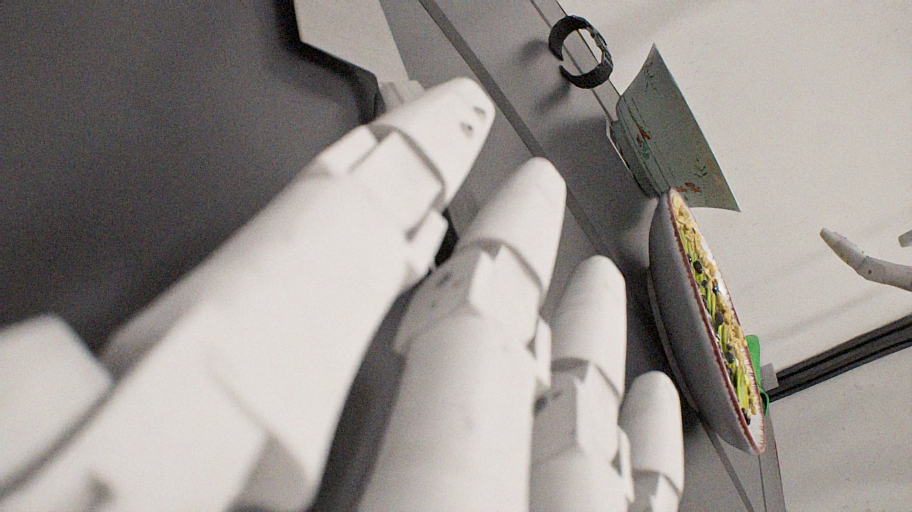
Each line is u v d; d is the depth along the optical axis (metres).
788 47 0.592
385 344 0.121
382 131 0.059
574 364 0.071
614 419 0.068
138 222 0.079
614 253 0.314
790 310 0.814
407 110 0.063
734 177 0.715
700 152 0.417
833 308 0.785
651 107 0.444
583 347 0.071
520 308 0.062
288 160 0.118
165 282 0.080
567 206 0.274
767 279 0.805
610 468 0.056
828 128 0.625
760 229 0.757
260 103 0.117
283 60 0.130
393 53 0.164
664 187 0.470
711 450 0.346
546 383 0.056
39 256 0.061
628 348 0.265
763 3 0.561
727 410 0.269
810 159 0.660
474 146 0.071
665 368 0.313
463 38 0.255
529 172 0.086
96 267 0.069
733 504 0.357
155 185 0.084
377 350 0.118
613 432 0.065
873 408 0.727
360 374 0.110
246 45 0.119
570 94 0.409
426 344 0.051
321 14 0.139
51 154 0.067
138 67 0.088
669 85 0.419
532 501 0.052
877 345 0.751
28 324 0.057
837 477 0.674
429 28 0.224
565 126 0.346
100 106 0.078
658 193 0.483
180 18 0.102
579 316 0.077
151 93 0.090
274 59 0.127
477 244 0.069
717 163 0.410
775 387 0.864
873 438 0.688
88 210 0.071
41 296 0.059
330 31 0.139
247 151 0.108
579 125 0.385
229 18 0.117
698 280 0.369
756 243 0.769
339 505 0.090
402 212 0.052
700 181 0.441
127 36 0.088
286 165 0.117
